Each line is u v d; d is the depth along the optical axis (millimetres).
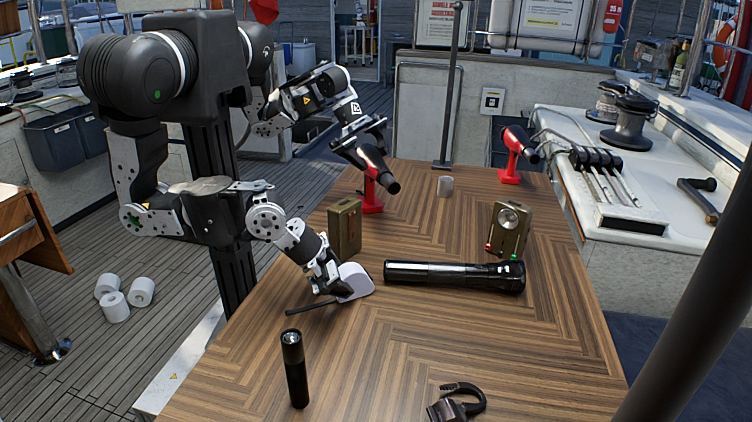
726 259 90
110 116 495
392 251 804
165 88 494
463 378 534
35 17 2403
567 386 521
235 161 726
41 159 2064
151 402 833
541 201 1022
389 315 640
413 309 654
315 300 668
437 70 2711
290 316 634
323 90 829
